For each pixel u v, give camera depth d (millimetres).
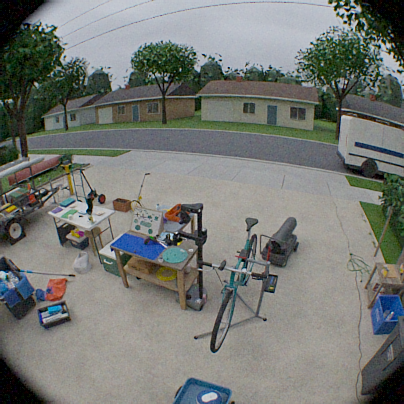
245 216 4960
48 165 8188
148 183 6778
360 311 2396
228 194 6030
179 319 2570
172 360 2027
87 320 2386
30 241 3808
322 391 1499
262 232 4376
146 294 2929
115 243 2733
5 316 2014
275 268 3420
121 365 1888
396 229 3816
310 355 1966
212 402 1300
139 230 2961
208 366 1971
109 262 3146
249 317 2524
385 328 1875
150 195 5971
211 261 3617
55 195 5546
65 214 3371
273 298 2857
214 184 6680
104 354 1979
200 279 2562
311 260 3537
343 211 5126
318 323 2371
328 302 2666
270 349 2129
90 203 3529
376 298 2407
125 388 1629
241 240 4145
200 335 2317
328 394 1442
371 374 1309
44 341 1908
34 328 2033
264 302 2803
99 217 3330
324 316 2457
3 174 3380
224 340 2288
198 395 1388
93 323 2361
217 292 3004
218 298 2902
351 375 1569
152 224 2912
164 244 2753
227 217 4923
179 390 1558
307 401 1434
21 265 3100
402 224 3333
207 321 2550
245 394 1634
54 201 5449
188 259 2505
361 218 4773
